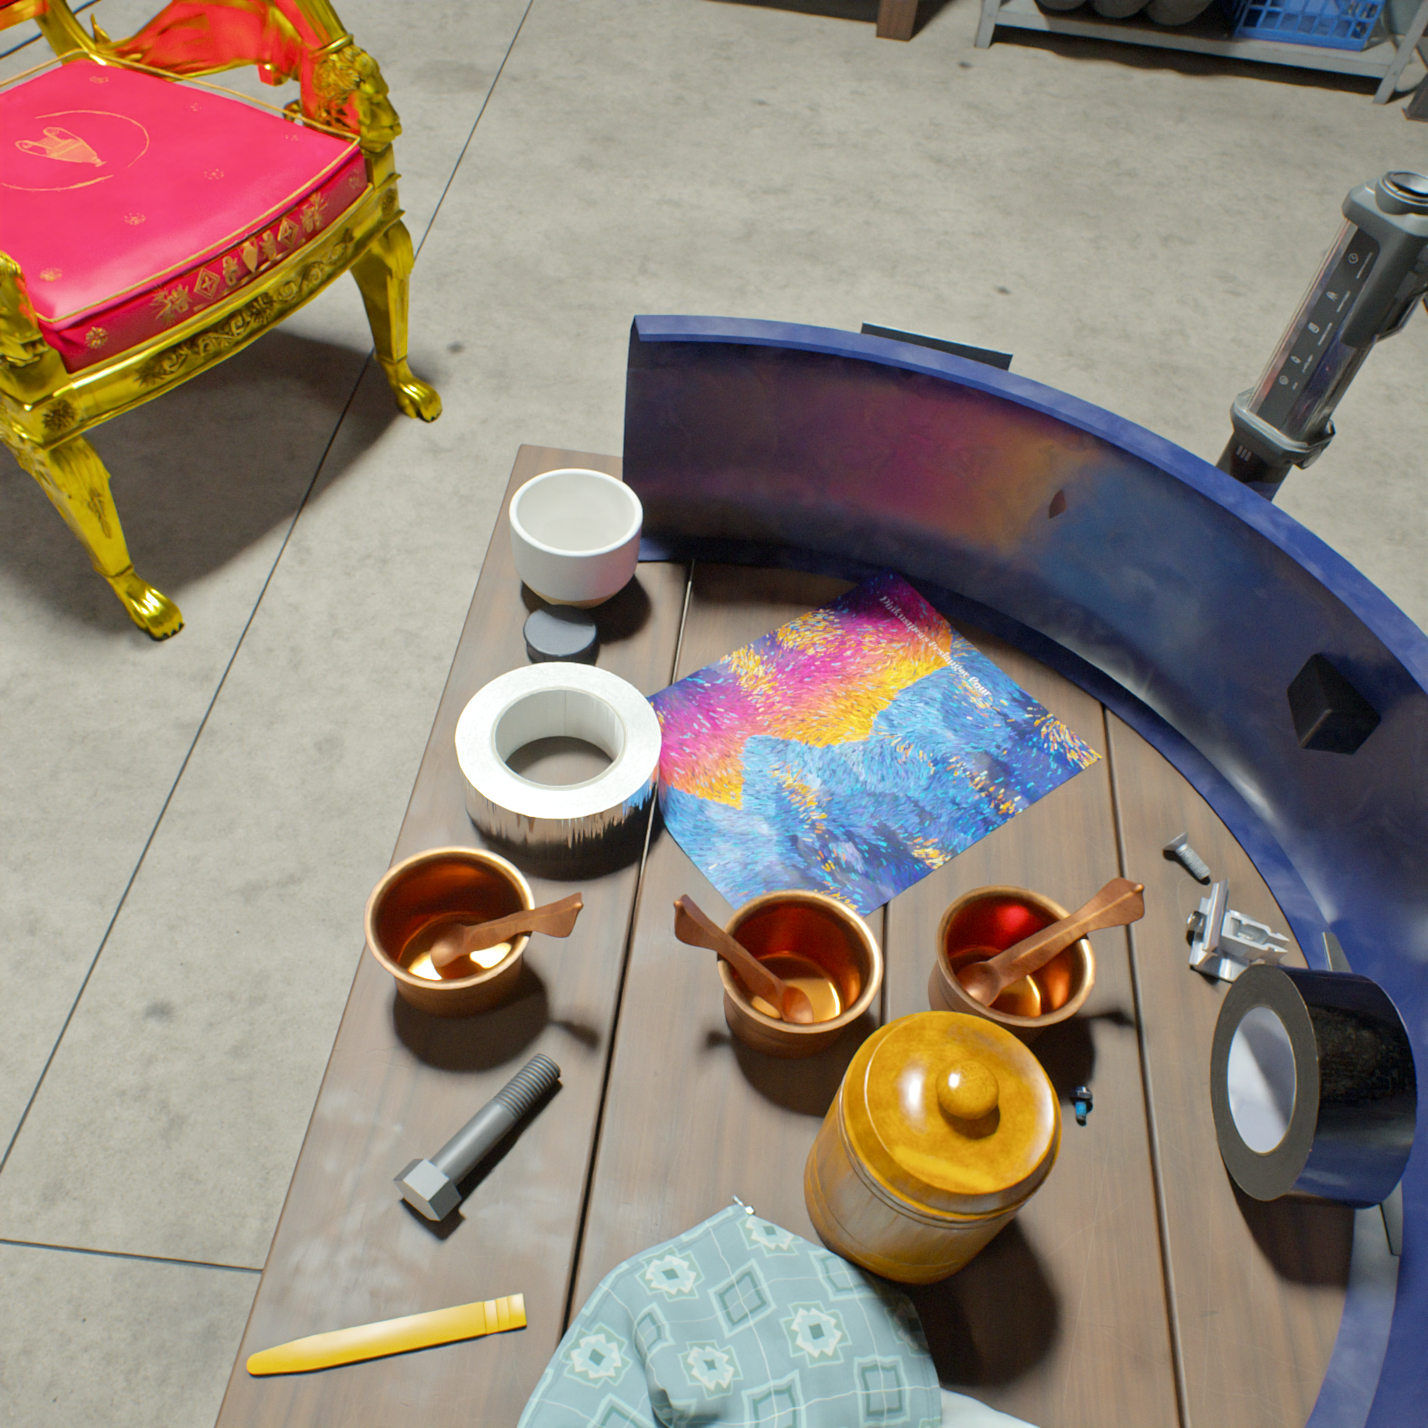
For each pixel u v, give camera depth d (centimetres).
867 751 86.9
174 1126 144.7
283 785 174.1
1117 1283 66.9
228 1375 129.9
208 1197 140.3
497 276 251.5
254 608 193.2
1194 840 85.1
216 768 174.7
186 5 181.4
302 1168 66.5
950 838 83.2
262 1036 152.1
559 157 281.2
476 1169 67.3
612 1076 71.2
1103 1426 62.6
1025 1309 65.6
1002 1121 57.5
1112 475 84.8
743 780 84.4
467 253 255.4
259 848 167.7
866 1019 74.8
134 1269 135.2
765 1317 61.2
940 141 302.2
